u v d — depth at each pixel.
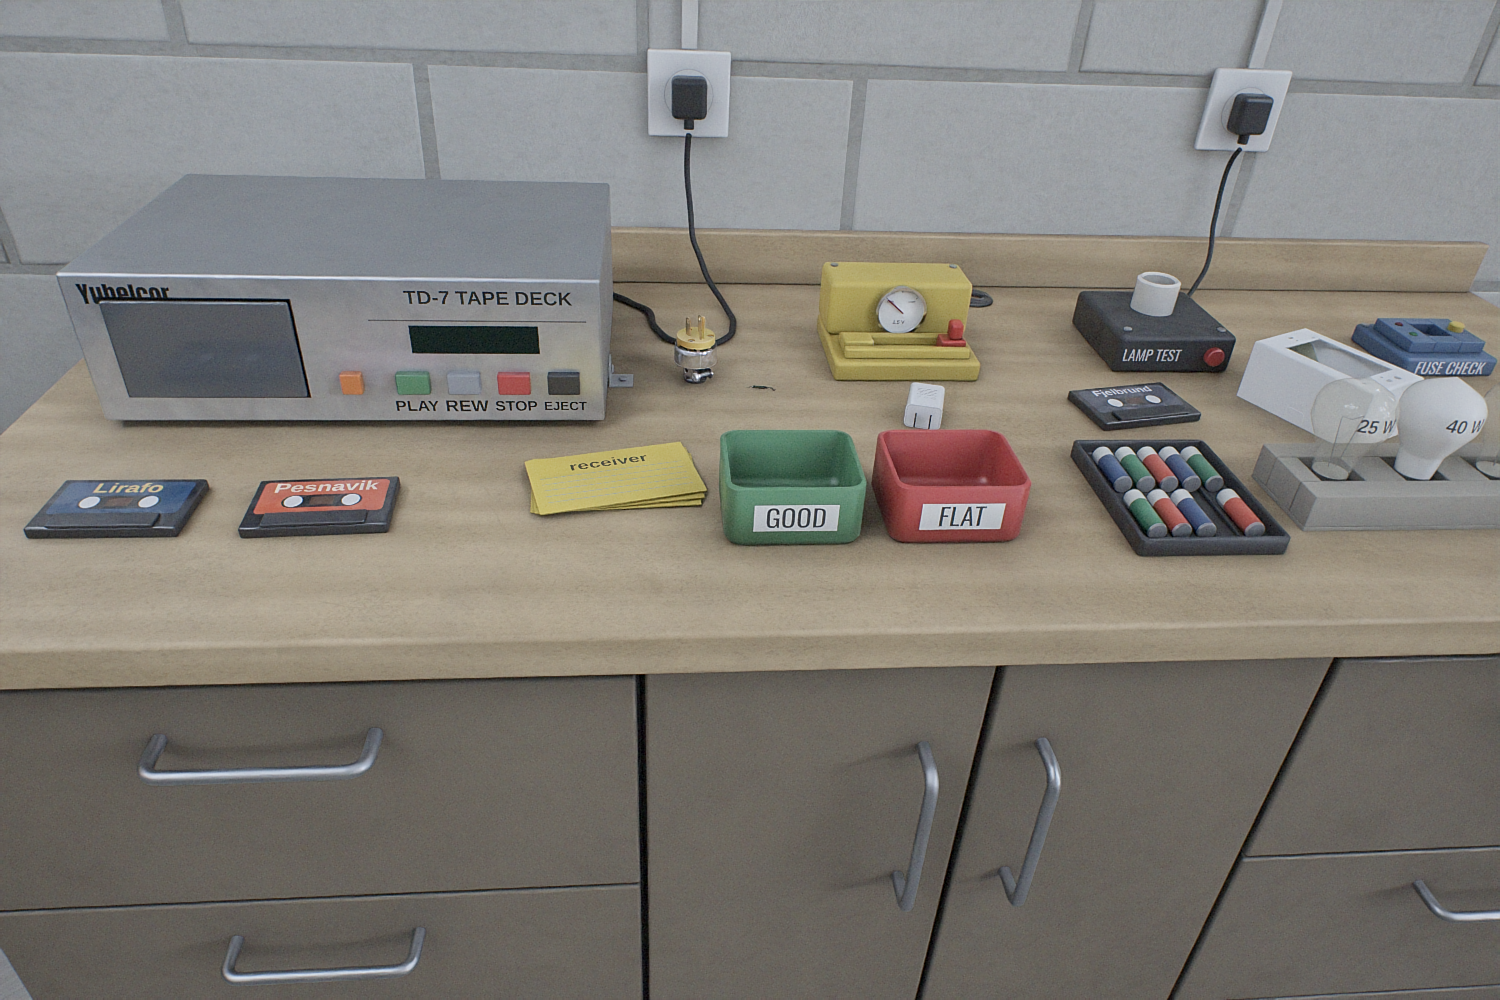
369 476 0.783
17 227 1.067
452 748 0.705
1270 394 0.939
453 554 0.705
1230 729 0.762
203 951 0.807
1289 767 0.794
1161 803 0.804
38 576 0.665
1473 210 1.196
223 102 1.018
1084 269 1.173
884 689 0.708
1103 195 1.147
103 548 0.693
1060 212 1.154
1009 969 0.918
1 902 0.754
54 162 1.035
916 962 0.899
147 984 0.824
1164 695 0.736
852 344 0.953
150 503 0.724
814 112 1.072
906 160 1.107
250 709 0.670
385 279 0.772
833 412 0.904
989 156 1.112
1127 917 0.888
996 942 0.892
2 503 0.731
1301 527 0.778
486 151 1.066
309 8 0.978
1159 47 1.063
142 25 0.975
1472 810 0.843
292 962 0.824
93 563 0.679
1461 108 1.127
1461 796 0.832
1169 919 0.895
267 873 0.761
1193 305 1.050
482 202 0.931
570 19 1.003
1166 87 1.088
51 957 0.795
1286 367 0.918
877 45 1.039
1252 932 0.918
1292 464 0.799
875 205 1.132
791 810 0.771
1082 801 0.794
